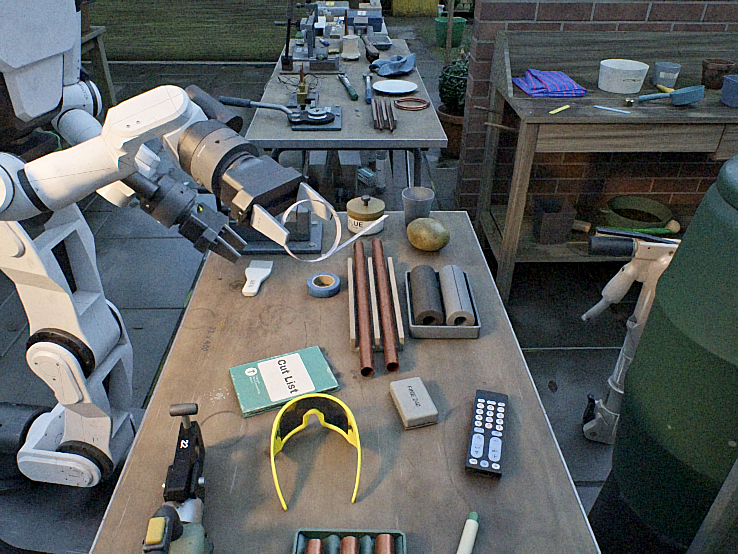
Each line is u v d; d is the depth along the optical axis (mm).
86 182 784
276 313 1058
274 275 1166
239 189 732
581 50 2284
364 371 915
